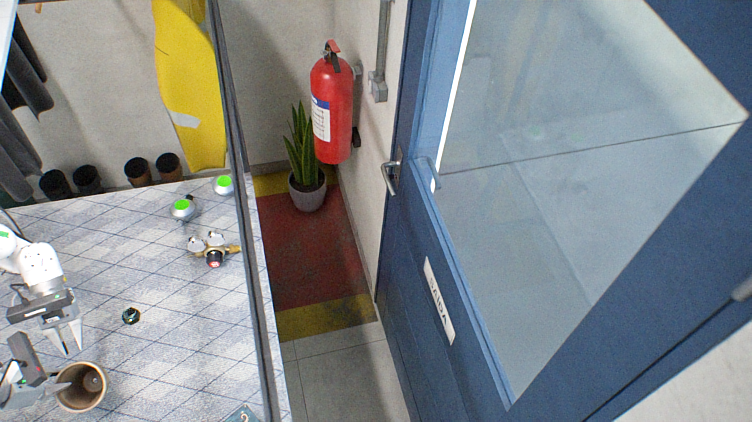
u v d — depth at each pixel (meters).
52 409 1.363
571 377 0.868
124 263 1.616
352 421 2.211
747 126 0.484
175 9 1.541
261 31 2.270
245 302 1.564
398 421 2.221
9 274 1.573
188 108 1.783
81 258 1.617
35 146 2.426
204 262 1.633
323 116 1.997
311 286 2.559
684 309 0.599
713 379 0.575
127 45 2.162
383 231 2.060
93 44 2.121
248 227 0.877
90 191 2.476
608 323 0.744
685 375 0.615
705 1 0.505
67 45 2.097
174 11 1.543
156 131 2.538
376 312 2.501
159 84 1.683
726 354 0.552
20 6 1.938
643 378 0.684
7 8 1.145
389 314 2.253
